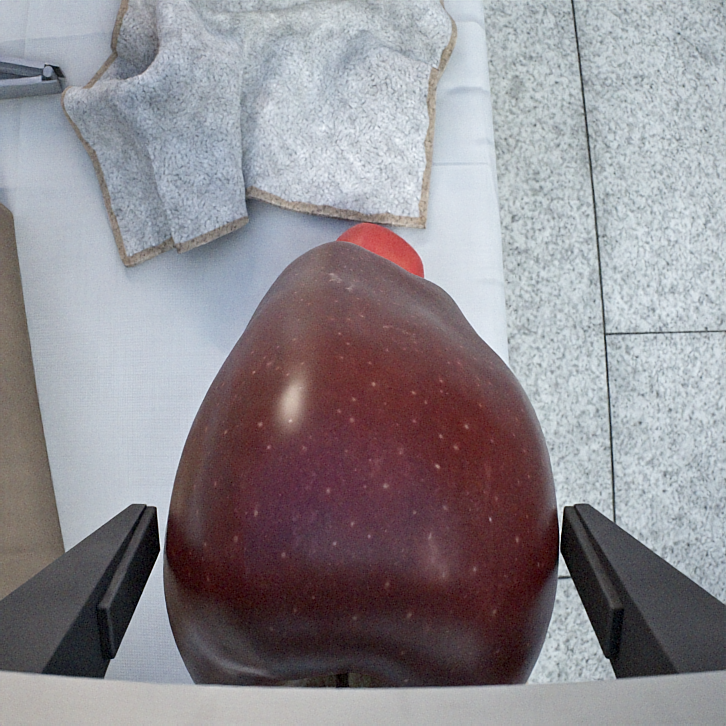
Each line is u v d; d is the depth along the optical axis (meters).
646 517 1.218
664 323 1.260
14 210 0.467
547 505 0.131
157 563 0.444
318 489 0.115
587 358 1.248
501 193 1.278
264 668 0.118
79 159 0.473
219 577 0.117
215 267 0.467
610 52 1.320
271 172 0.466
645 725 0.057
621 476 1.225
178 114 0.436
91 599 0.111
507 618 0.120
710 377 1.252
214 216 0.446
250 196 0.461
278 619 0.113
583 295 1.261
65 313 0.460
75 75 0.480
